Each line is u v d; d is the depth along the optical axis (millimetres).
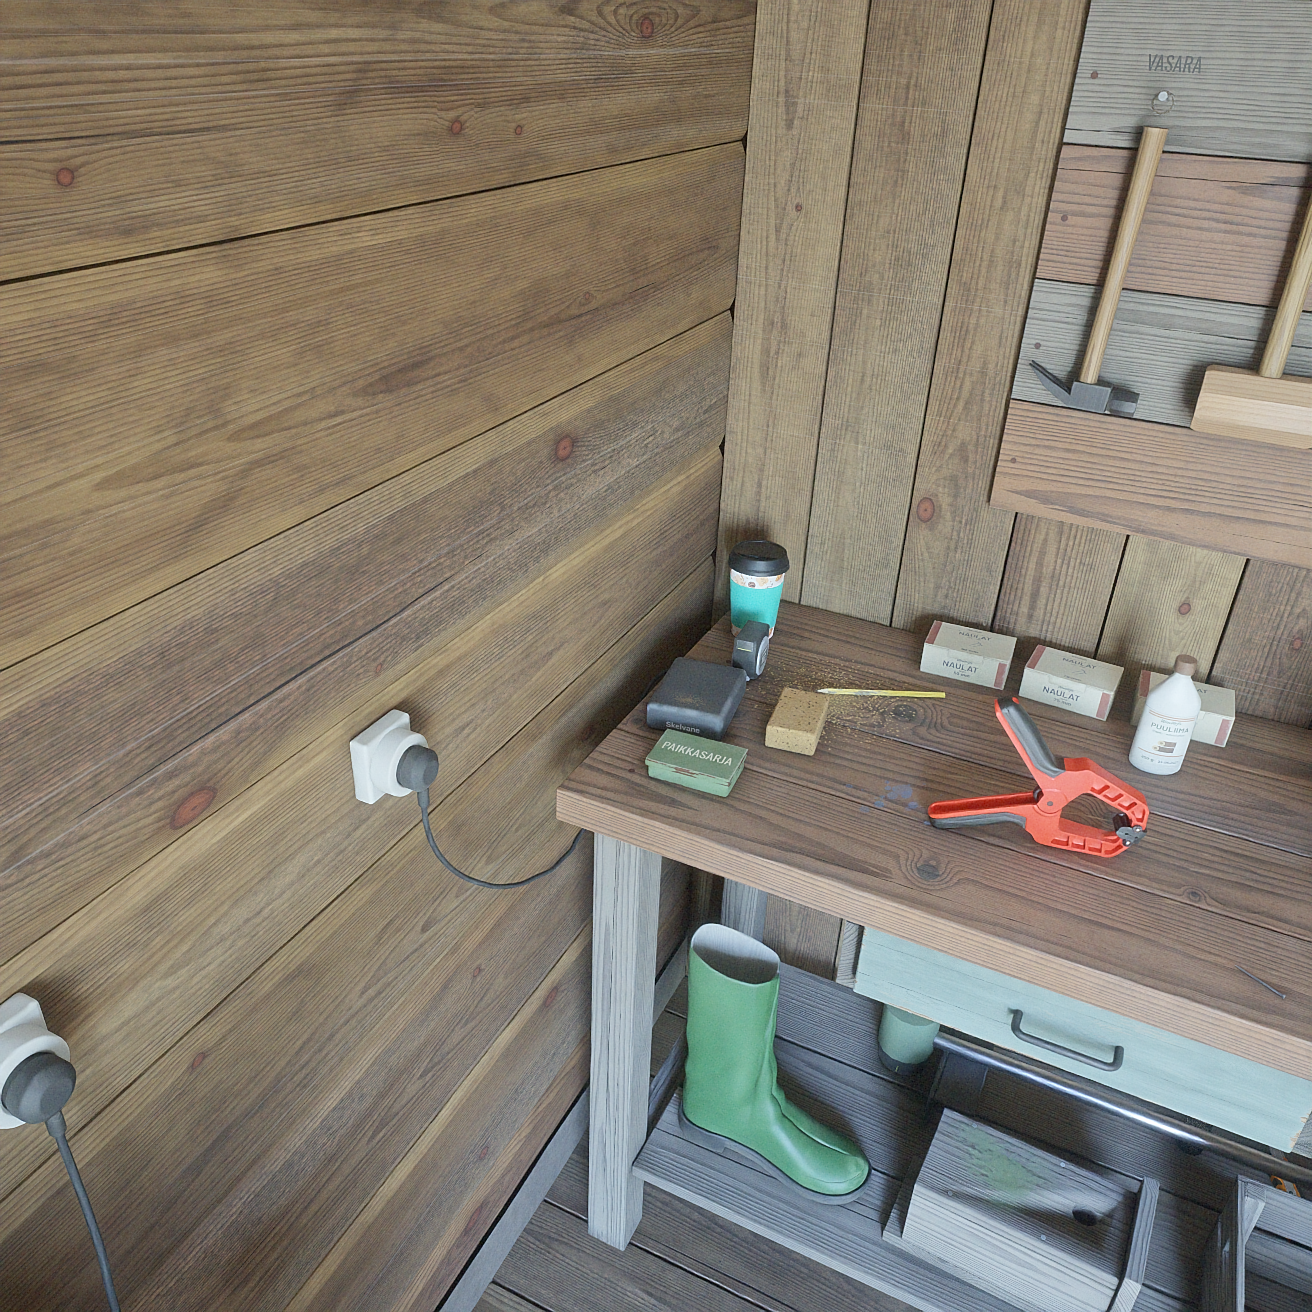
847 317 1541
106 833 797
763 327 1600
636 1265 1751
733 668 1501
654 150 1286
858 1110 1773
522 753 1361
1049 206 1354
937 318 1488
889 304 1508
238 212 764
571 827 1571
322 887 1054
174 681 819
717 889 2124
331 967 1100
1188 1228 1620
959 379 1510
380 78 854
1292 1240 1600
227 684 869
